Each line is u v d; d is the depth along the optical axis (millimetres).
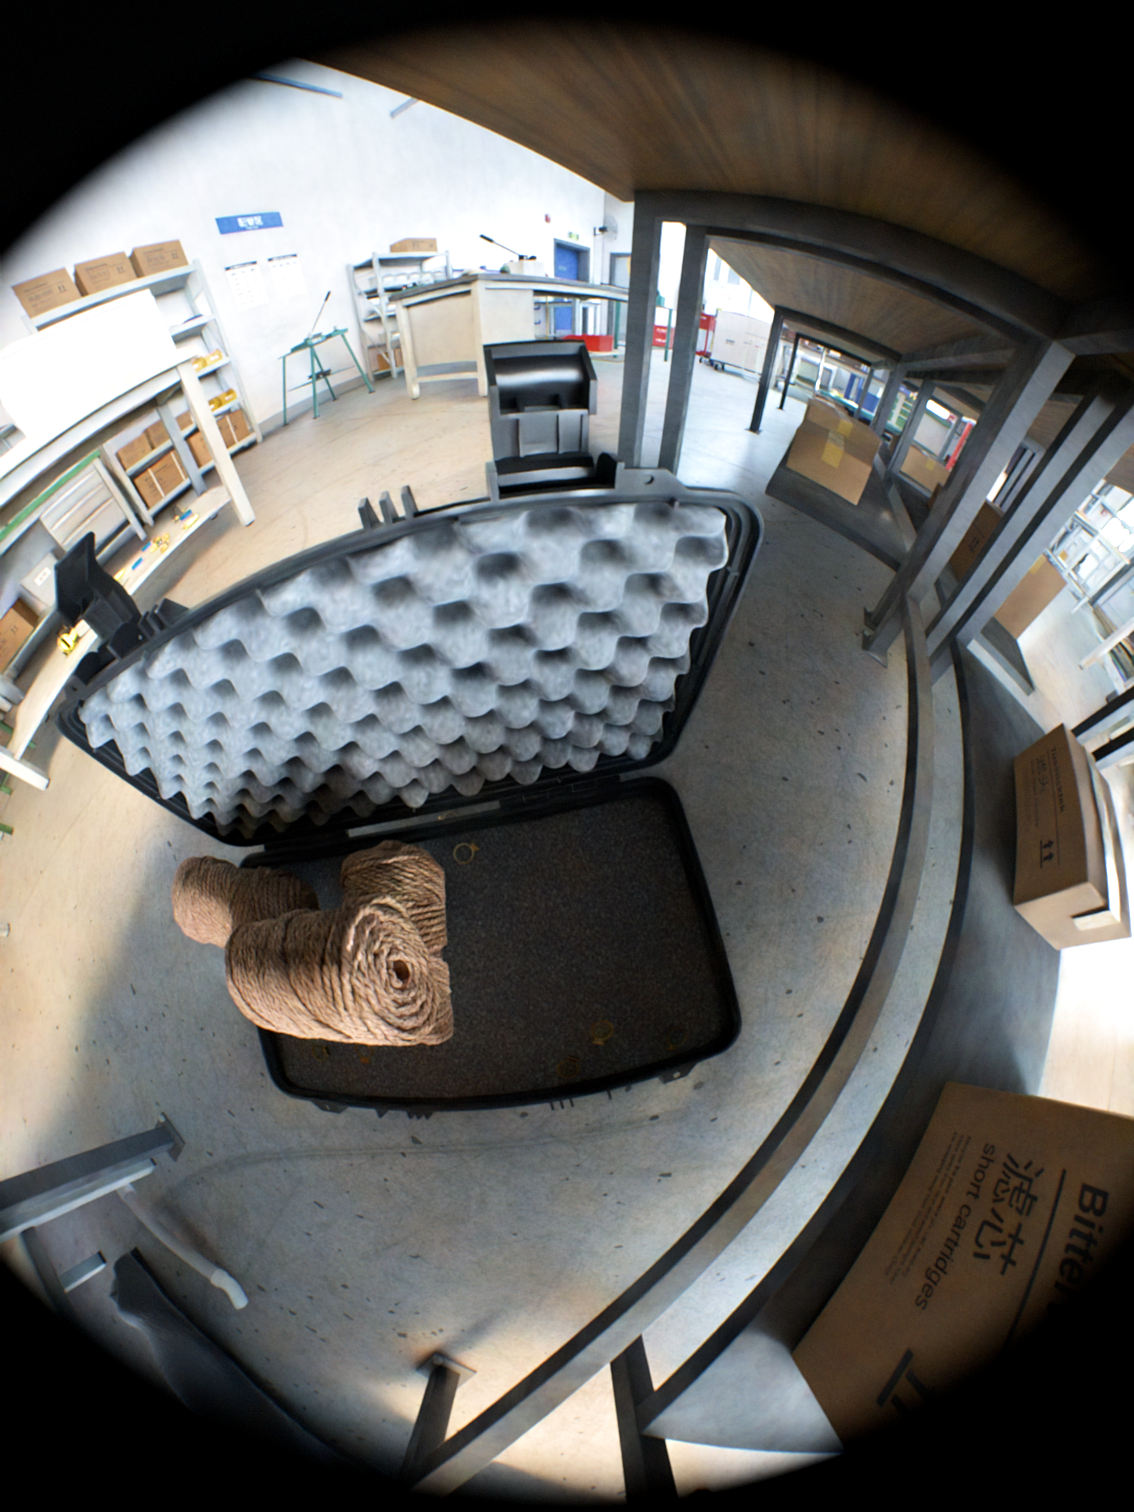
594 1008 334
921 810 346
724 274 2397
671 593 224
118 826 510
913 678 449
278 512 1034
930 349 333
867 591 812
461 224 1364
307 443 1511
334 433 1517
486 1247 238
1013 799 343
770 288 489
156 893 460
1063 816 219
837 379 4457
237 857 510
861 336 601
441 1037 263
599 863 397
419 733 307
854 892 489
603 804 423
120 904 433
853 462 609
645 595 233
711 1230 154
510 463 149
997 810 337
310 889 332
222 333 870
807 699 640
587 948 360
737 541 191
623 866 395
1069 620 1247
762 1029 412
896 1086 215
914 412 741
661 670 304
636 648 278
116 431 439
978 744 388
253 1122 298
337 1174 281
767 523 911
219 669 177
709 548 204
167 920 441
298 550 875
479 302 969
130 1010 334
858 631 732
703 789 568
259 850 519
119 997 339
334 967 172
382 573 161
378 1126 341
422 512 141
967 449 267
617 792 417
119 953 384
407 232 1180
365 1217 244
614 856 400
